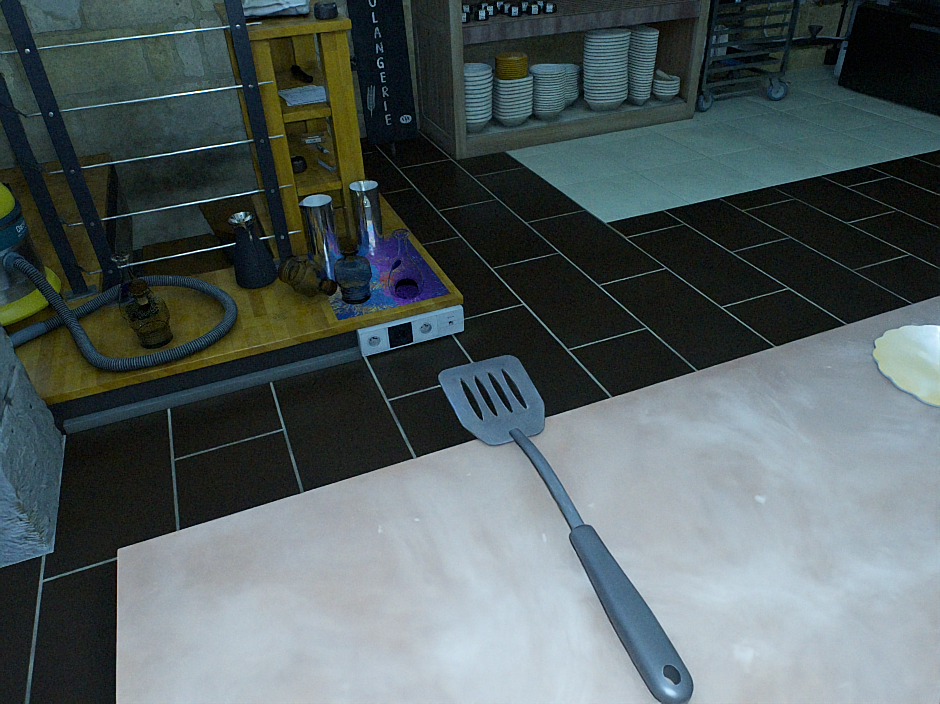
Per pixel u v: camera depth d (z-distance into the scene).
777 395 0.584
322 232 2.293
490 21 3.410
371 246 2.404
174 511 1.695
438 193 3.285
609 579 0.420
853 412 0.563
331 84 2.218
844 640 0.400
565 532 0.473
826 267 2.572
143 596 0.442
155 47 3.378
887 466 0.512
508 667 0.395
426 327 2.223
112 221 3.041
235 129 3.736
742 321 2.295
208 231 3.966
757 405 0.575
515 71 3.570
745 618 0.414
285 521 0.490
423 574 0.449
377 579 0.447
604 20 3.545
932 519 0.470
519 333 2.283
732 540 0.462
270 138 2.202
